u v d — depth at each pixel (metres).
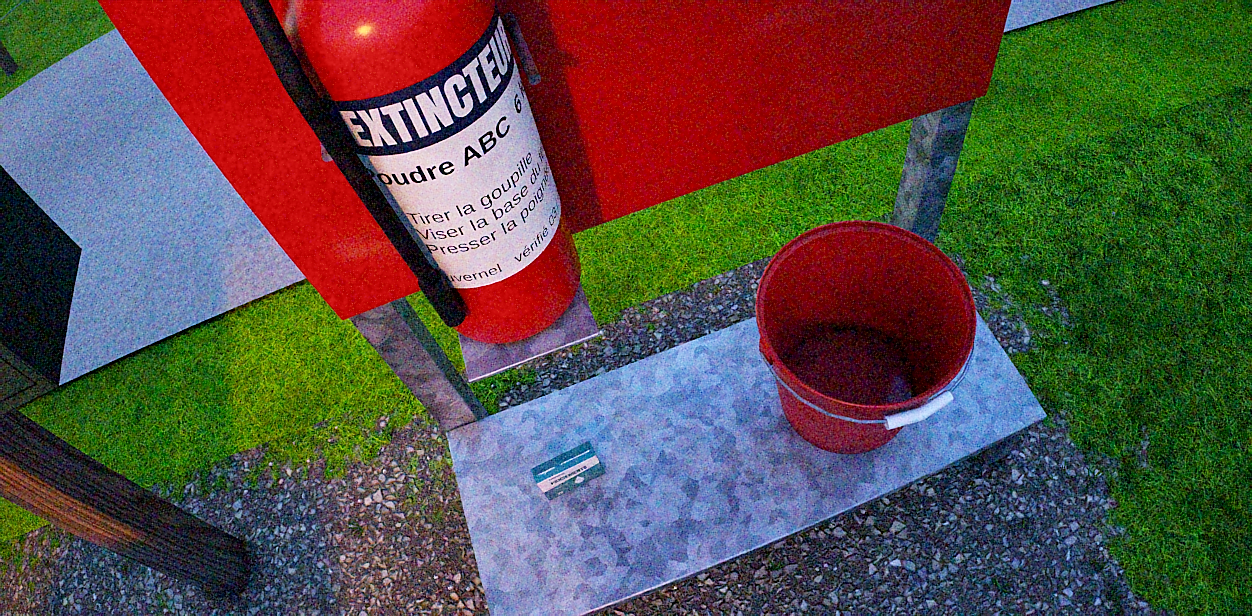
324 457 1.363
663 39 0.682
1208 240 1.368
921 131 1.012
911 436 1.050
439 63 0.447
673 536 1.017
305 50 0.422
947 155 1.024
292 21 0.418
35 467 0.785
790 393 0.939
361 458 1.353
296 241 0.717
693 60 0.714
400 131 0.473
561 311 0.717
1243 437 1.126
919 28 0.776
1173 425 1.167
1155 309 1.300
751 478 1.049
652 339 1.416
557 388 1.384
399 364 0.974
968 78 0.872
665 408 1.129
